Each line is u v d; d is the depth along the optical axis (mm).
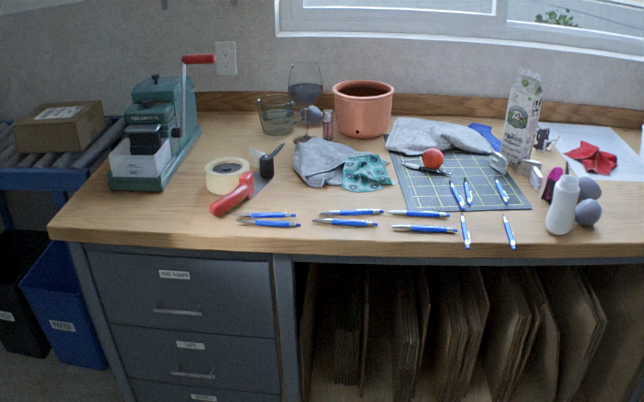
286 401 1370
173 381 1368
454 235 1067
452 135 1418
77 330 1727
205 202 1199
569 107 1630
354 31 1693
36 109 1572
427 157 1311
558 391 1442
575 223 1095
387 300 2022
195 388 1374
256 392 1362
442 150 1437
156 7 1601
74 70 1722
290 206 1180
